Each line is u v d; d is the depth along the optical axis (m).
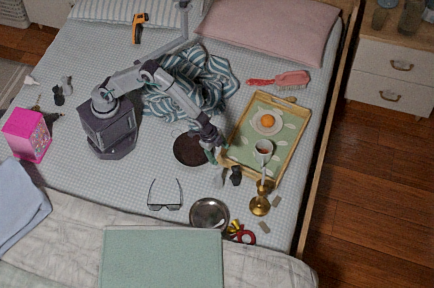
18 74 3.421
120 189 2.222
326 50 2.598
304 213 2.448
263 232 2.047
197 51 2.509
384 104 2.879
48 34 3.639
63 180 2.274
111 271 1.859
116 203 2.183
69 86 2.543
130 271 1.859
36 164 2.337
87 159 2.328
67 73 2.655
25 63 3.487
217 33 2.620
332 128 2.958
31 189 2.026
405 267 2.452
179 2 2.164
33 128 2.220
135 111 2.466
